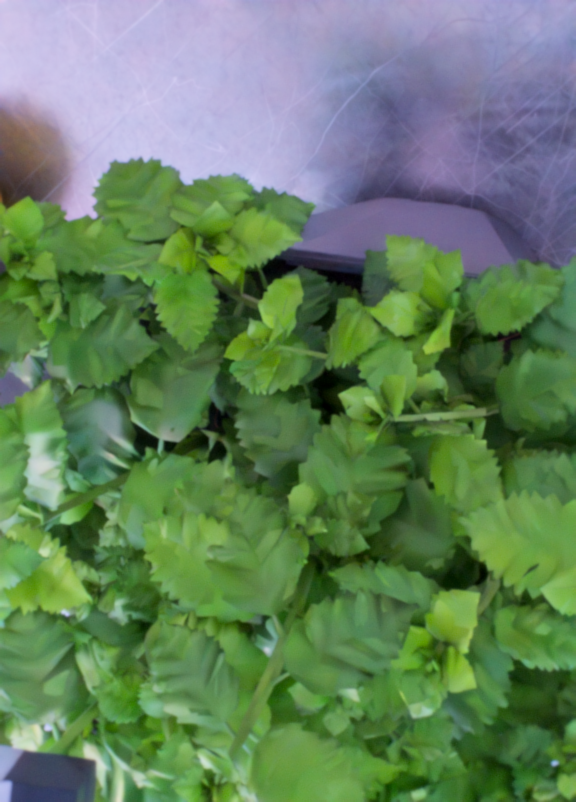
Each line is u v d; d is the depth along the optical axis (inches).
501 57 19.36
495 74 19.46
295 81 20.30
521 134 19.66
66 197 22.02
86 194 21.90
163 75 20.84
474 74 19.55
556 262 20.19
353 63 19.97
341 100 20.22
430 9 19.39
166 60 20.74
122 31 20.77
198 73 20.67
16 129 21.84
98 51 20.99
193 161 21.20
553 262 20.20
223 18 20.27
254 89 20.52
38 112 21.63
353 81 20.07
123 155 21.49
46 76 21.37
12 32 21.27
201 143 21.06
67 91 21.36
